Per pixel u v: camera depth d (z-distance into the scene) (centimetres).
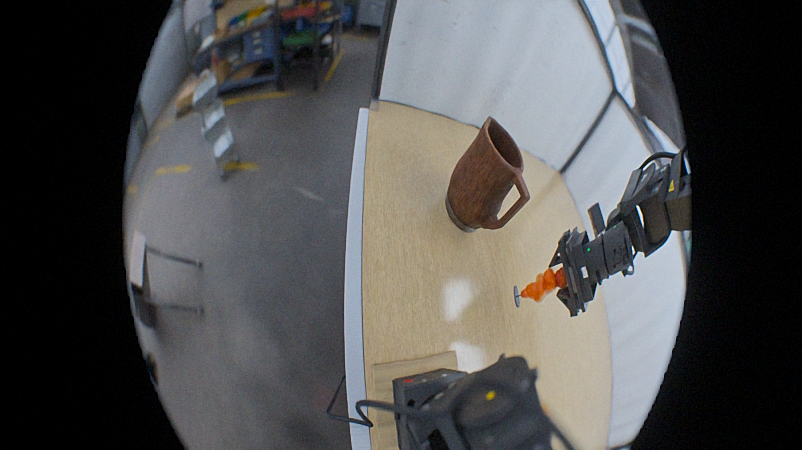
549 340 32.0
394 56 45.5
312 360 81.2
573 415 20.8
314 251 111.6
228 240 88.1
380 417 18.5
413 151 47.0
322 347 86.8
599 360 31.5
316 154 148.7
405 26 39.2
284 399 62.9
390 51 44.2
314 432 60.1
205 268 69.5
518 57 44.0
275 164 130.7
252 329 73.2
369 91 222.6
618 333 33.7
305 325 89.0
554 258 24.0
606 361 31.7
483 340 29.1
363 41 336.0
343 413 72.1
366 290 28.1
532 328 32.6
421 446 11.0
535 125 65.5
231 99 150.5
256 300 82.3
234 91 159.5
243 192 108.6
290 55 203.4
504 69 48.6
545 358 29.4
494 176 28.1
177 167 76.1
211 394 33.5
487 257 38.2
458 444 9.0
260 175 121.0
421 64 47.9
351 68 247.5
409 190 40.3
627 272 9.7
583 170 71.4
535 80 49.4
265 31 116.5
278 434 49.3
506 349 29.0
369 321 26.0
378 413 18.7
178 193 70.3
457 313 30.4
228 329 64.0
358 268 29.6
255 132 138.9
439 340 27.4
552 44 36.9
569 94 50.0
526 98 55.9
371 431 17.9
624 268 10.1
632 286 30.8
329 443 59.6
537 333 32.3
